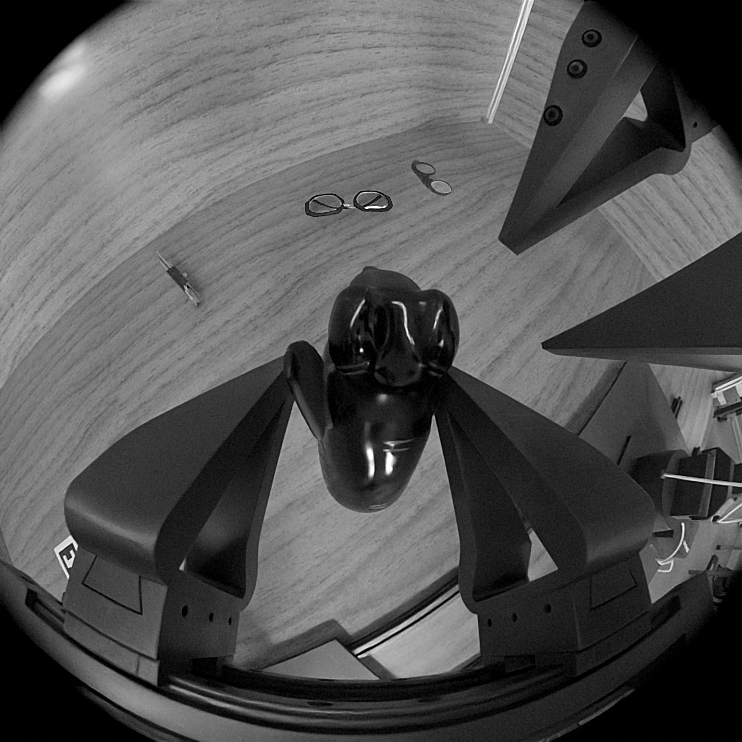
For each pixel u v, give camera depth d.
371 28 0.294
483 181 0.542
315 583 0.300
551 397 0.392
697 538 0.849
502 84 0.518
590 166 0.051
